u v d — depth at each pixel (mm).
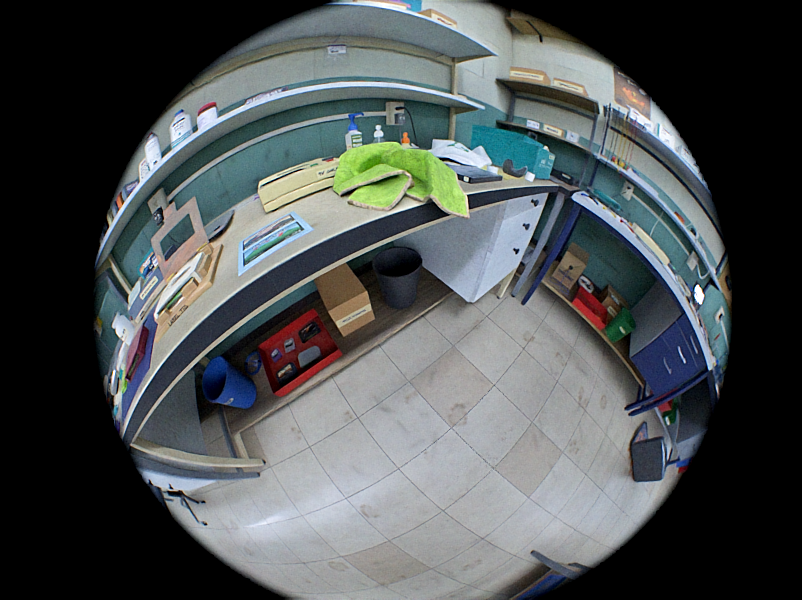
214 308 110
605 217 420
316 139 430
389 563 231
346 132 474
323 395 783
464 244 609
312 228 175
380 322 858
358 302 722
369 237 193
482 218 489
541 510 356
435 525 403
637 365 471
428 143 713
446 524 403
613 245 741
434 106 541
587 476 393
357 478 551
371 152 254
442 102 482
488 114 695
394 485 541
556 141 650
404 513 450
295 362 718
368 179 211
